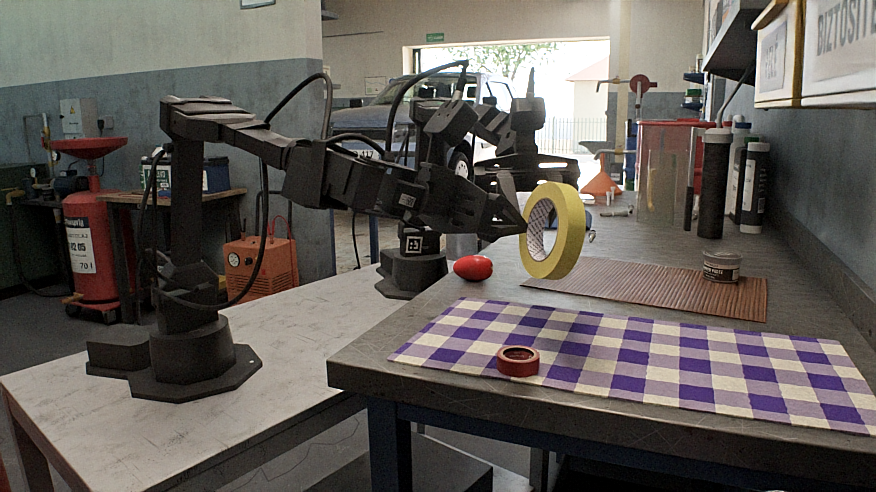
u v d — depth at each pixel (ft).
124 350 2.854
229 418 2.491
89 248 10.330
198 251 2.787
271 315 3.796
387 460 2.466
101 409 2.539
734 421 1.827
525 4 29.179
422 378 2.188
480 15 30.213
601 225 5.062
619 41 26.300
